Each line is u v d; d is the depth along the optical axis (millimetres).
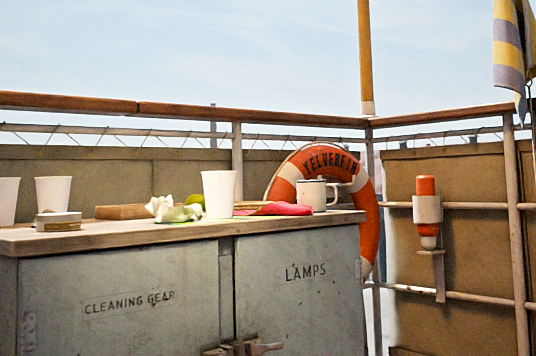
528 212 2022
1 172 1555
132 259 1169
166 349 1198
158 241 1199
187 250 1254
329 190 2296
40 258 1052
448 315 2222
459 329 2184
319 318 1489
